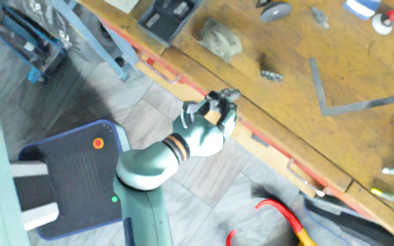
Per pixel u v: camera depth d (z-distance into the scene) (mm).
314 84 688
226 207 1478
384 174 654
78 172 1257
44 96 1579
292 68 695
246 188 1488
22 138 1550
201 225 1469
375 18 707
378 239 833
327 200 1120
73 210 1237
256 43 705
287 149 672
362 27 706
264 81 692
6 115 1570
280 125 677
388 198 638
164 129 1539
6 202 521
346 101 681
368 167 658
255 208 1433
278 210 1469
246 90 690
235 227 1463
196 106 506
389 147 663
